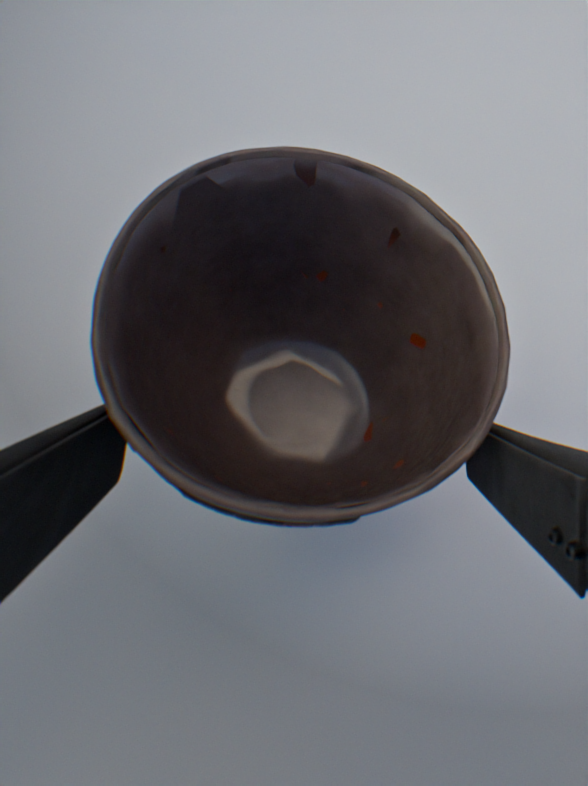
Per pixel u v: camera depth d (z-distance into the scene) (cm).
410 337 12.4
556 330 18.1
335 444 11.3
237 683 7.9
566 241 21.5
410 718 8.3
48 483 5.1
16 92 14.9
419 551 10.6
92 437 5.9
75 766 7.1
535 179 23.6
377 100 23.4
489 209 21.2
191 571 8.6
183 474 5.3
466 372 10.0
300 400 11.8
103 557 8.3
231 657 8.0
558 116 27.9
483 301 10.1
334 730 7.9
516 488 7.2
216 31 22.3
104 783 7.1
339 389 12.5
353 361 13.1
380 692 8.4
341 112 21.9
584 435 15.2
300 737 7.7
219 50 21.5
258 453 10.1
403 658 8.8
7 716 7.2
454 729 8.4
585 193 24.2
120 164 15.1
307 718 7.9
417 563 10.3
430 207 11.1
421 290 11.8
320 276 12.7
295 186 11.0
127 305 7.2
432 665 8.9
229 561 8.9
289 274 12.4
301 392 12.0
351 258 12.4
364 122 22.0
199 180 9.3
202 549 8.9
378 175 11.1
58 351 10.3
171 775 7.2
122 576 8.2
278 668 8.1
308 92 22.0
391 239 11.8
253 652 8.1
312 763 7.6
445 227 10.9
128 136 16.1
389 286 12.4
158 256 8.6
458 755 8.2
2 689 7.3
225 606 8.4
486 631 9.6
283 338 12.8
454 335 10.9
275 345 12.6
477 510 12.1
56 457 5.2
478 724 8.5
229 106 19.5
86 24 18.7
